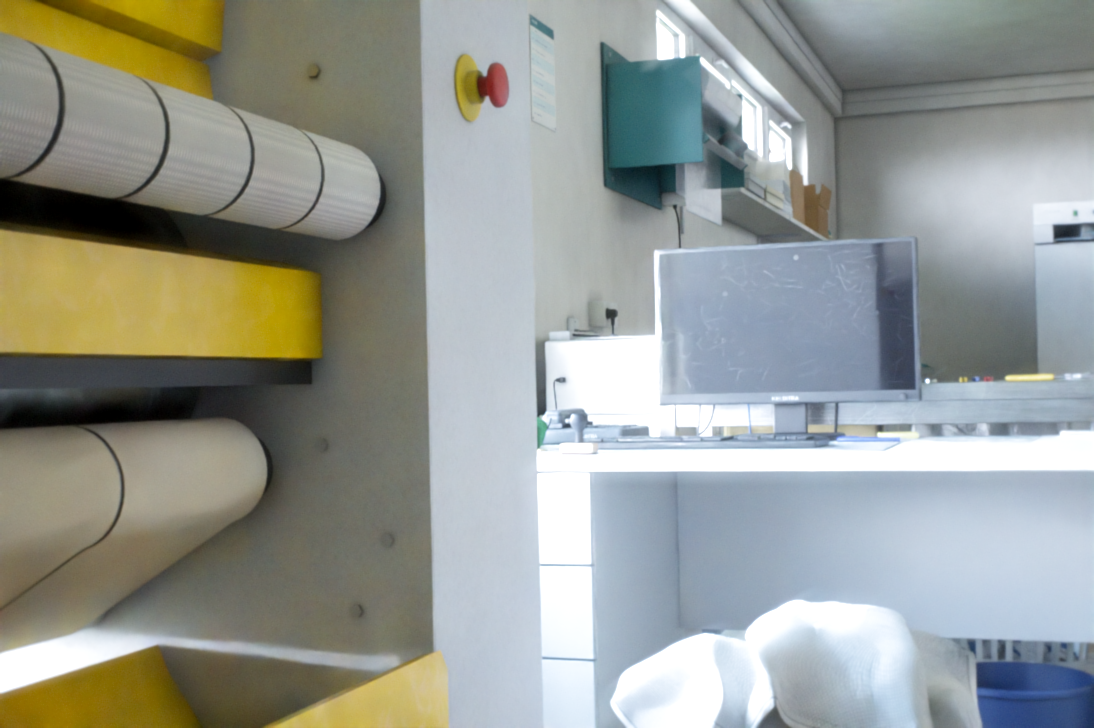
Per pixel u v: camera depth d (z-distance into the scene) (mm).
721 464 2436
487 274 1344
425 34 1223
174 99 923
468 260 1300
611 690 2605
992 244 9727
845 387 2940
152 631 1294
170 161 911
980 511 2902
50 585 1081
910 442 2767
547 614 2544
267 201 1038
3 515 913
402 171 1219
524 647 1411
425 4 1224
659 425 3263
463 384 1281
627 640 2712
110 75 864
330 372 1239
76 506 982
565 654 2533
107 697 1200
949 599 2920
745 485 3057
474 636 1289
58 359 925
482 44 1348
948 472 2923
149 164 893
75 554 1046
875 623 1609
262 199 1030
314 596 1242
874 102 9931
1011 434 3468
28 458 948
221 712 1270
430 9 1234
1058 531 2854
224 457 1163
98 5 1110
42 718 1123
